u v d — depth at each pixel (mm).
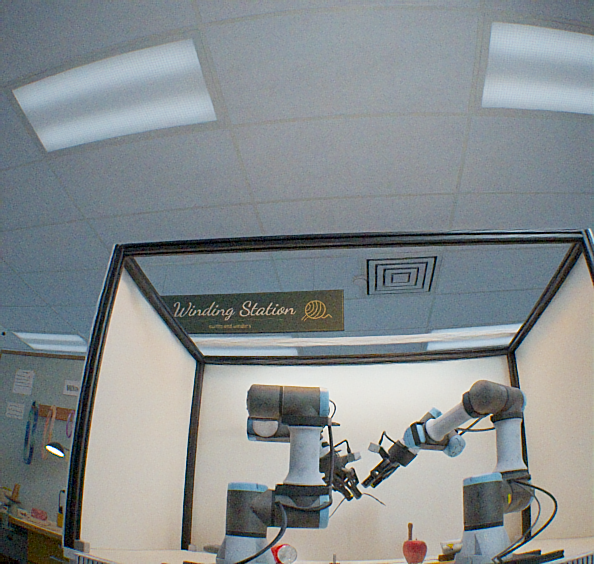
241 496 854
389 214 2816
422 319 4016
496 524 767
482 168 2436
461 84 1967
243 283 3543
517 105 2028
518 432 950
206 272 3419
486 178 2502
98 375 1007
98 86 1961
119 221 2898
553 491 1204
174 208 2789
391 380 1758
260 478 1584
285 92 2062
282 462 1614
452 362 1771
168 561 945
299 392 956
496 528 760
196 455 1647
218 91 2045
